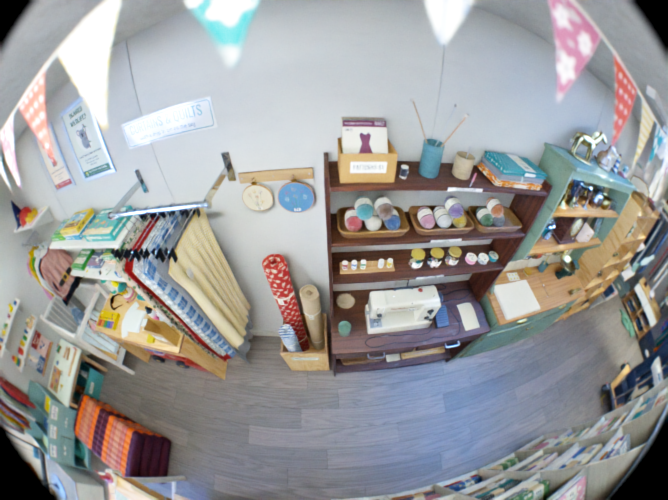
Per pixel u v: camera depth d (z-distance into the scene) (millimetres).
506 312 1239
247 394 1660
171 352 1252
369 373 1818
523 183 781
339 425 1489
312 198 1009
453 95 723
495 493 498
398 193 1044
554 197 805
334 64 663
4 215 564
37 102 103
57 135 592
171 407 1447
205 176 935
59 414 576
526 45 510
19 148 477
